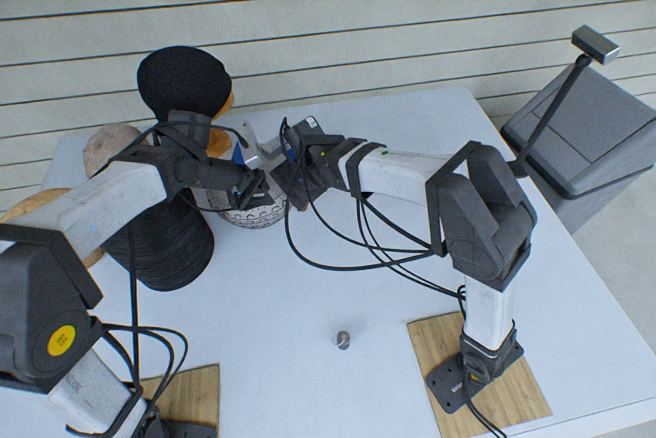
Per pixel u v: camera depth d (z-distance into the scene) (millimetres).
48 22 842
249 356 644
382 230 813
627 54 1367
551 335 671
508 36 1171
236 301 707
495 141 999
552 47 1253
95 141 772
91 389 372
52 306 289
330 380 621
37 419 582
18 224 302
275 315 690
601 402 604
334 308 700
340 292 721
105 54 931
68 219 319
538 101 1108
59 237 286
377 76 1187
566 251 783
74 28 865
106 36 895
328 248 783
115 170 402
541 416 583
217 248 780
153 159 429
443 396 591
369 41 1073
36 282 272
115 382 409
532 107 1118
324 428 577
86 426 388
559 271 753
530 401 596
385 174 425
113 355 643
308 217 833
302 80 1134
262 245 786
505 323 459
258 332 670
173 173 461
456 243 366
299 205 681
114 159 425
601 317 694
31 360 276
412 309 700
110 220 369
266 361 639
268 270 749
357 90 1217
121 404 424
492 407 590
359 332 672
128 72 984
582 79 1029
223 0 887
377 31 1051
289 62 1071
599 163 967
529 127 1116
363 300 711
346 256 771
